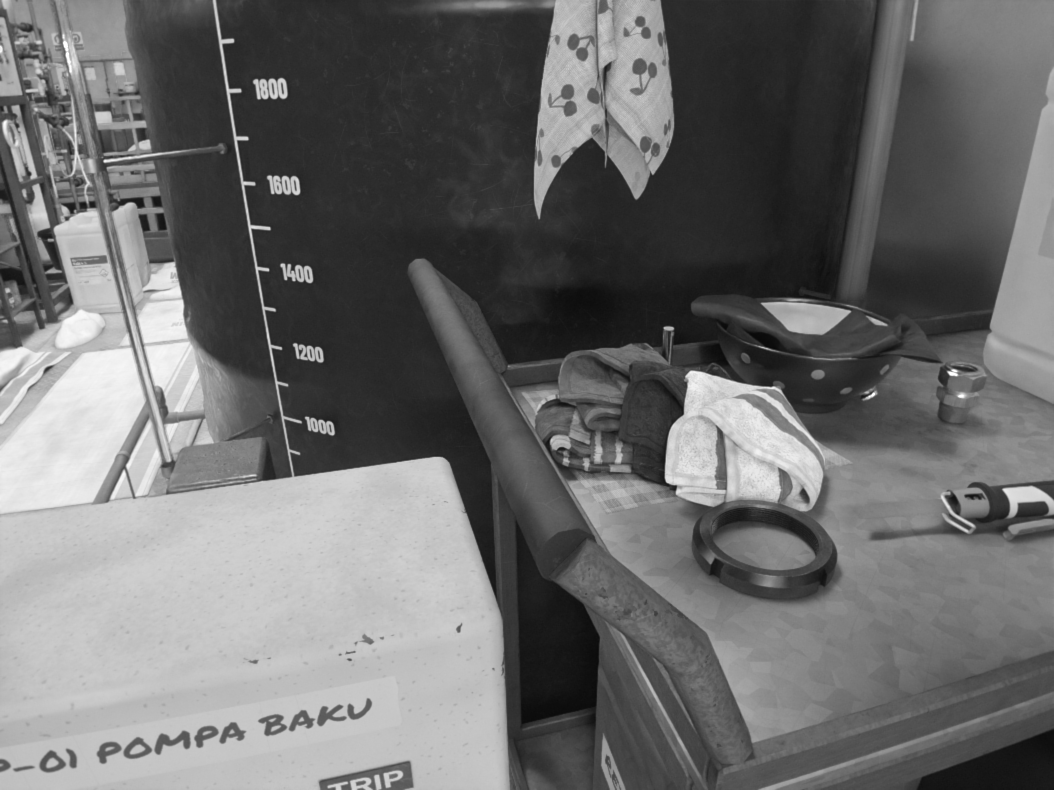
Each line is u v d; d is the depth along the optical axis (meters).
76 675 0.193
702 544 0.512
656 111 0.477
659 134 0.485
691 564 0.514
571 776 1.004
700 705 0.310
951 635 0.440
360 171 0.906
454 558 0.241
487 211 0.907
